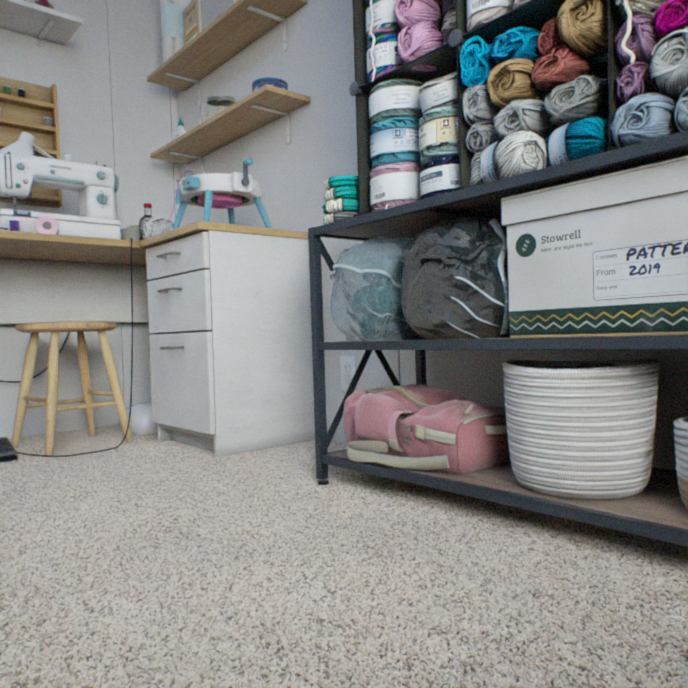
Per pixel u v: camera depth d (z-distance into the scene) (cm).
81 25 273.6
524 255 111.4
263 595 89.9
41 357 261.1
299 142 226.9
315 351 154.4
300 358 216.8
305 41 222.1
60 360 265.8
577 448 105.8
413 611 83.1
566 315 105.6
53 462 196.7
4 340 252.4
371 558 104.2
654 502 105.2
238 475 168.1
